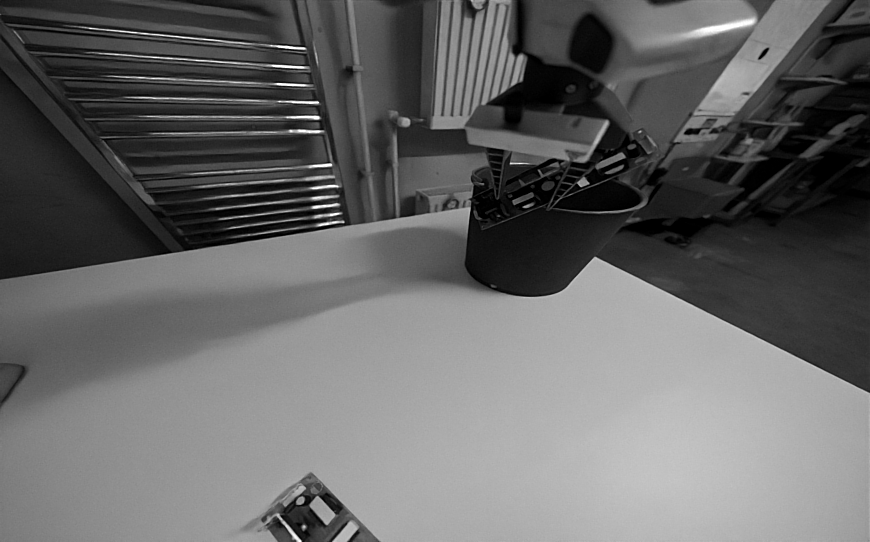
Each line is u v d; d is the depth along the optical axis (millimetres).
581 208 618
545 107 198
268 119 689
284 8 630
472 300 564
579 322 527
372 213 1085
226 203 873
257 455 317
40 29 465
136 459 307
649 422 373
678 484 315
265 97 728
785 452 351
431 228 829
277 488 293
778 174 2390
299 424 347
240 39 574
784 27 1025
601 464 328
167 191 704
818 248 2435
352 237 756
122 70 592
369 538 262
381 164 1008
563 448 340
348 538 251
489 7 698
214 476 298
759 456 345
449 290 587
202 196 753
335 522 270
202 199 752
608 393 406
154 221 821
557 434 354
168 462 306
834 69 2078
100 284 543
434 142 1038
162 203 718
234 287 557
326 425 348
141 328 458
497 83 851
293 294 549
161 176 677
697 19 122
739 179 2705
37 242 750
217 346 437
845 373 1303
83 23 480
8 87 555
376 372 414
